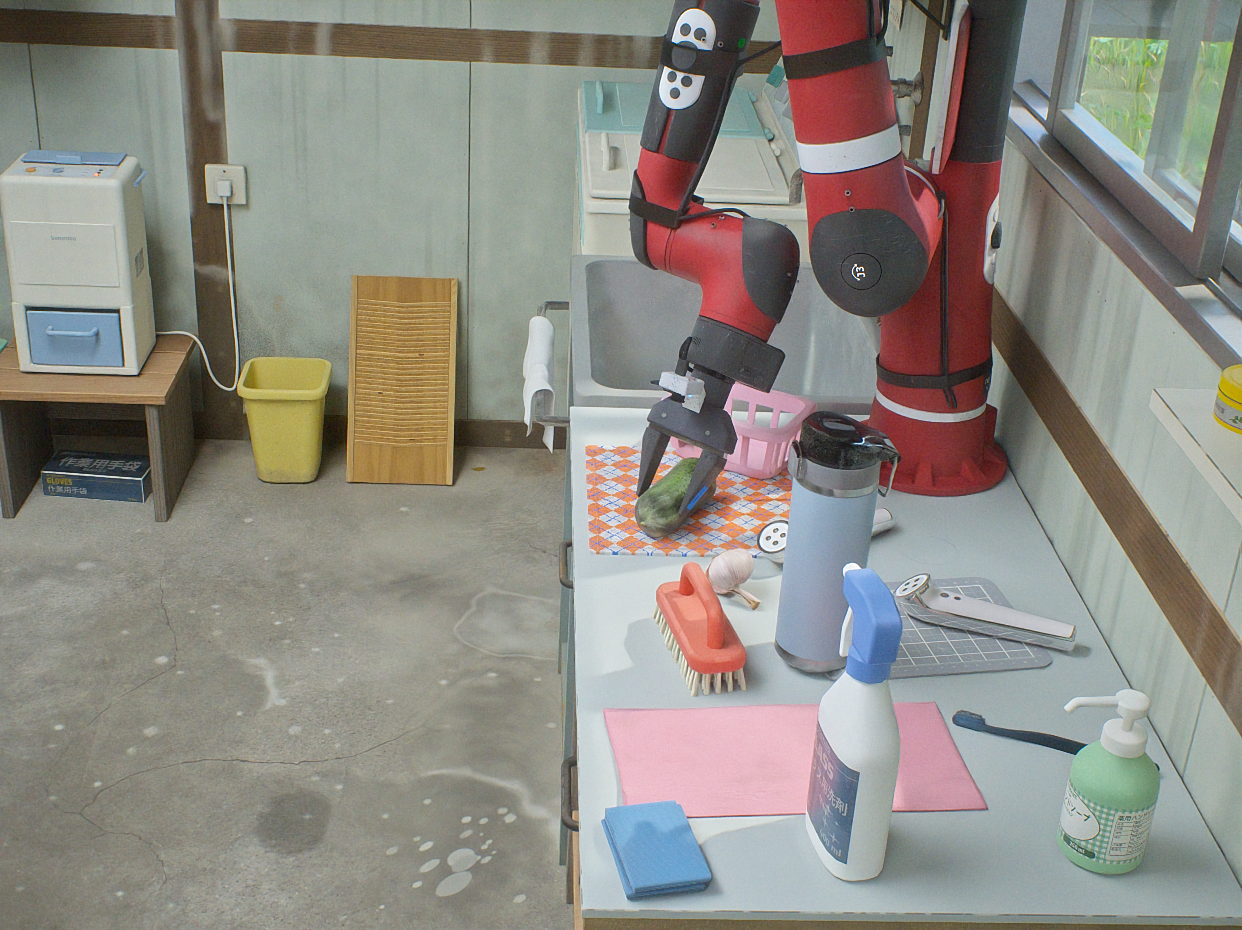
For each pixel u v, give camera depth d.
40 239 3.201
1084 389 1.789
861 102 1.644
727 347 1.785
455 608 3.179
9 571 3.218
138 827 2.556
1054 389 1.882
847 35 1.622
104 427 3.757
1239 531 1.387
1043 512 1.916
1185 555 1.499
